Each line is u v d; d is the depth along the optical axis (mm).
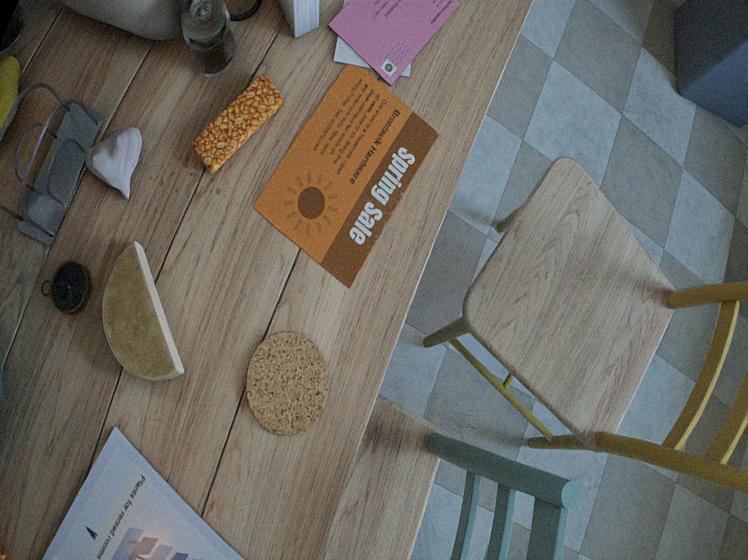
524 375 973
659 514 1595
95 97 477
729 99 1698
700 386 915
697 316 1706
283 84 564
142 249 490
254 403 527
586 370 1021
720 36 1505
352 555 837
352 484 847
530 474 572
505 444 1425
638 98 1690
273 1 563
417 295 1367
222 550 502
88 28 474
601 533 1514
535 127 1532
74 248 464
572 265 1027
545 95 1554
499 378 1433
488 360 1425
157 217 503
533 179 1516
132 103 495
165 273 504
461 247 1420
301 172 566
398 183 606
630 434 1573
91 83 475
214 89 533
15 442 425
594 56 1637
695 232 1732
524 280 987
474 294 949
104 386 470
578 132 1587
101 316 473
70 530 439
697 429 1673
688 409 904
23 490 425
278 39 564
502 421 1427
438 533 1341
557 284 1012
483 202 1453
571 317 1018
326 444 558
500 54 670
